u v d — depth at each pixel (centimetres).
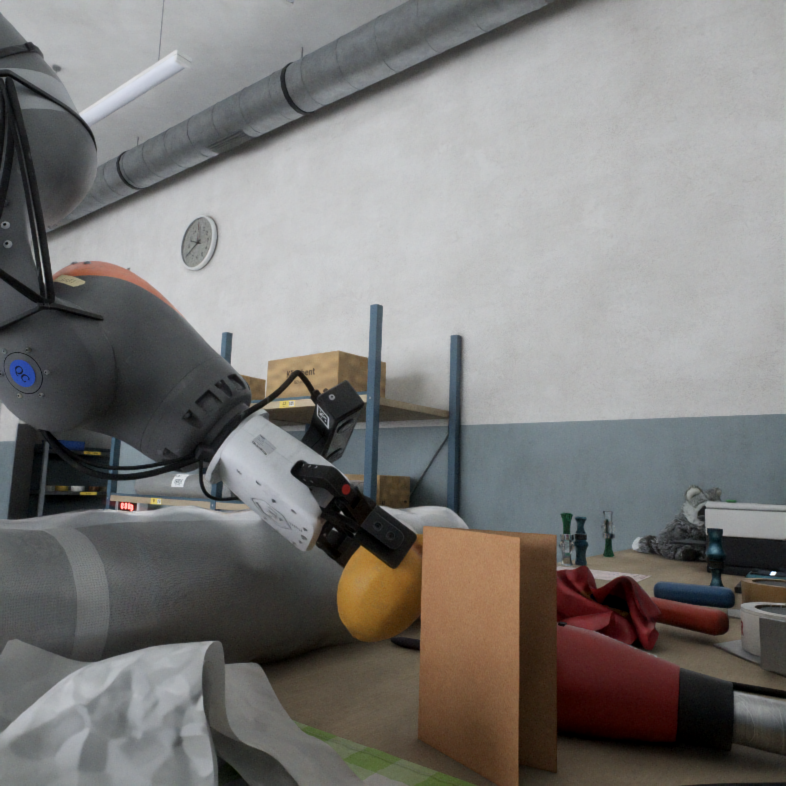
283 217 370.7
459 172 297.7
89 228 516.1
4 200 45.4
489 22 270.9
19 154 45.5
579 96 265.0
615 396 240.6
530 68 281.1
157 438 50.0
